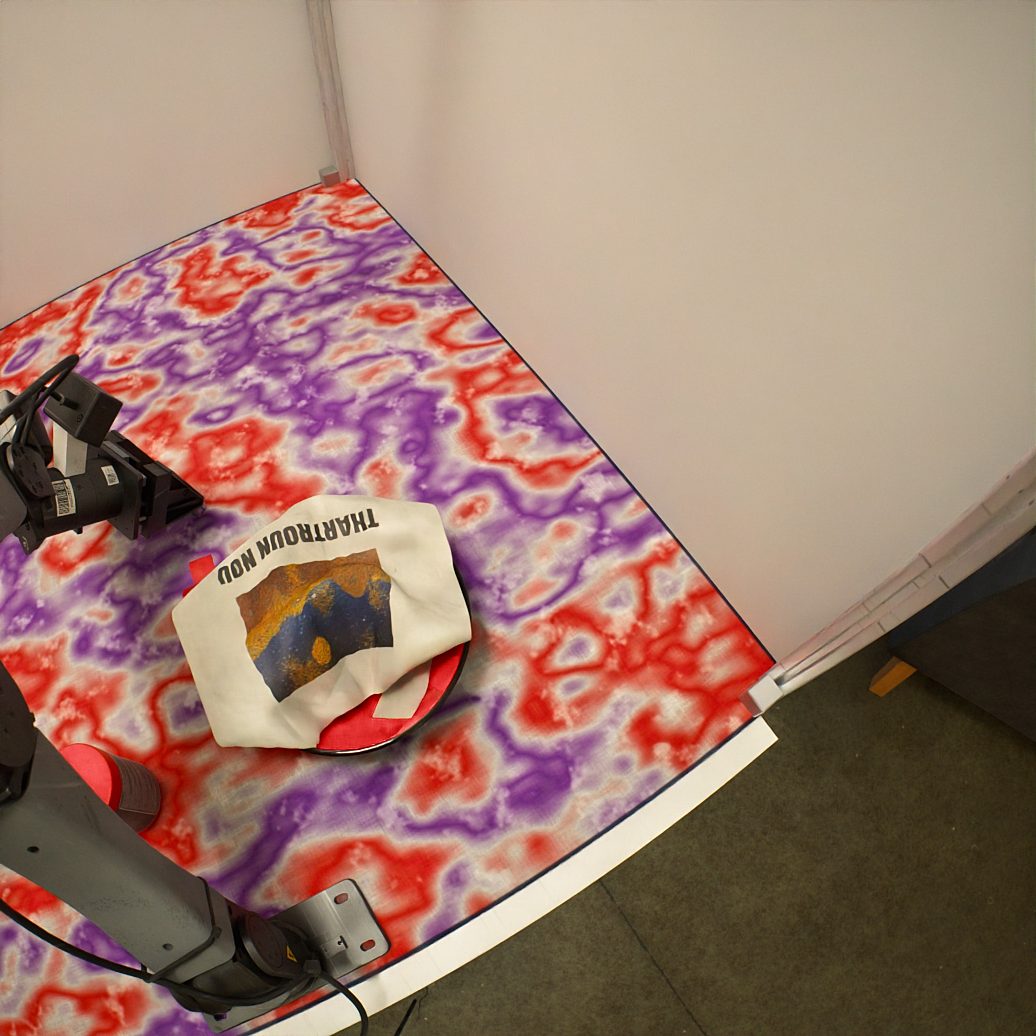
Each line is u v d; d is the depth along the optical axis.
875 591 0.390
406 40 0.626
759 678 0.582
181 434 0.726
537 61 0.464
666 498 0.648
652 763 0.545
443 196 0.761
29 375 0.784
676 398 0.549
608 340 0.601
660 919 1.045
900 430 0.347
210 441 0.721
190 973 0.309
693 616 0.620
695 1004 0.954
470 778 0.537
